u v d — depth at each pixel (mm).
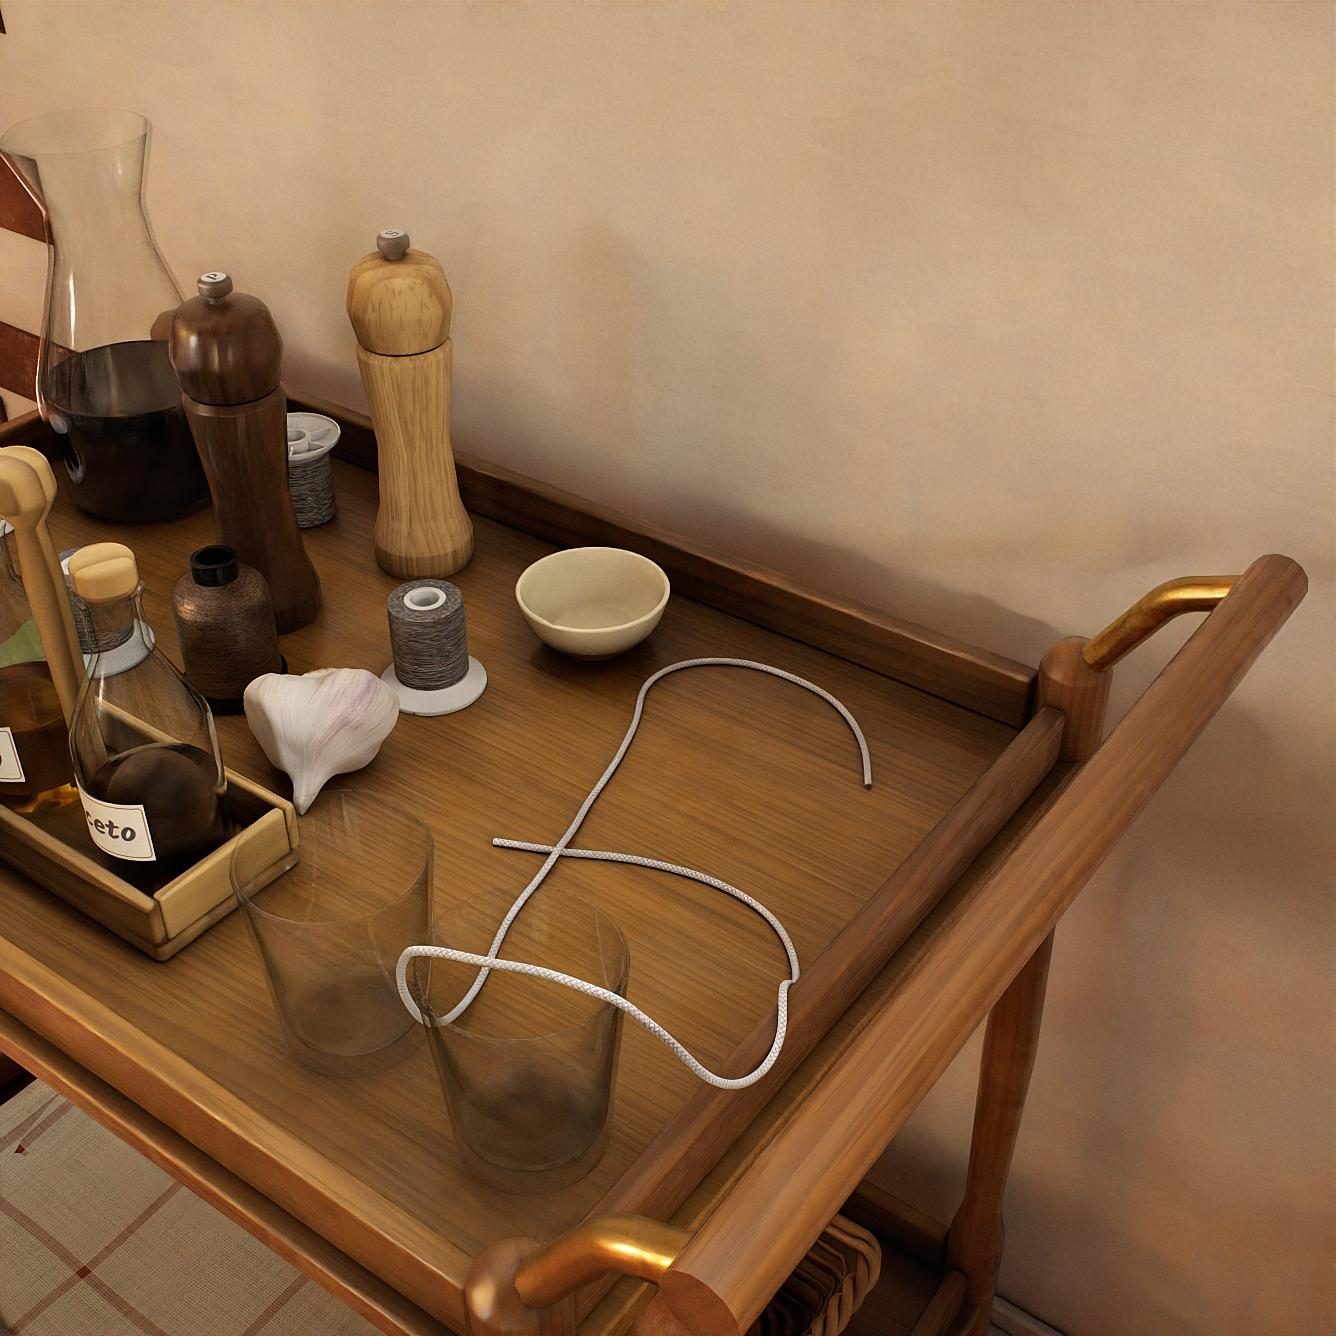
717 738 809
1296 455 724
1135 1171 1005
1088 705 773
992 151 741
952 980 507
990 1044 925
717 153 829
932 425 831
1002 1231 1025
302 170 1019
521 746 804
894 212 785
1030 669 800
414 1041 654
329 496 969
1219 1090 932
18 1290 1052
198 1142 607
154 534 963
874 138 773
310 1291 1053
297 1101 630
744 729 814
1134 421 763
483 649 870
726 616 894
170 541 957
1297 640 767
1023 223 749
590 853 737
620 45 833
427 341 847
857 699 834
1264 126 666
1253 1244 975
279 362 811
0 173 1207
